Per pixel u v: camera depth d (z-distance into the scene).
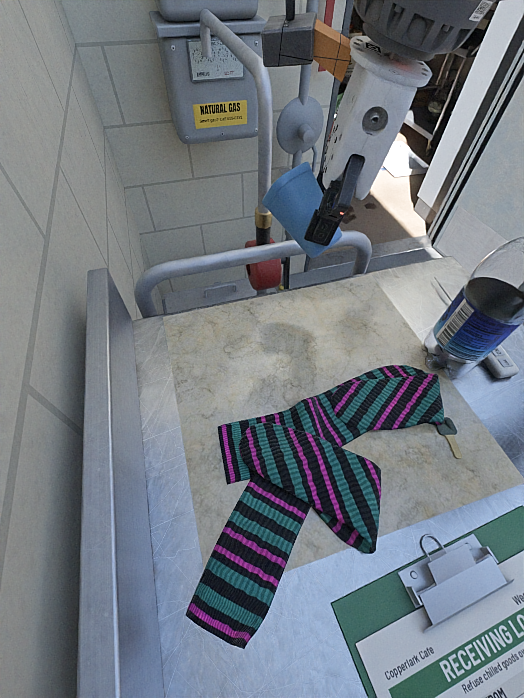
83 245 0.513
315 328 0.474
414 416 0.381
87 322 0.345
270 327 0.474
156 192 1.278
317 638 0.272
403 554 0.308
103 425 0.277
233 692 0.252
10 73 0.381
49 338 0.320
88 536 0.228
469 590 0.282
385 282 0.536
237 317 0.484
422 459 0.362
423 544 0.311
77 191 0.554
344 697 0.252
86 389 0.297
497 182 1.544
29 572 0.213
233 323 0.477
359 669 0.259
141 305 0.496
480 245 1.715
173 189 1.288
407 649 0.265
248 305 0.499
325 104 1.205
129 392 0.362
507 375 0.419
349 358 0.442
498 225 1.599
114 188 0.983
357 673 0.260
